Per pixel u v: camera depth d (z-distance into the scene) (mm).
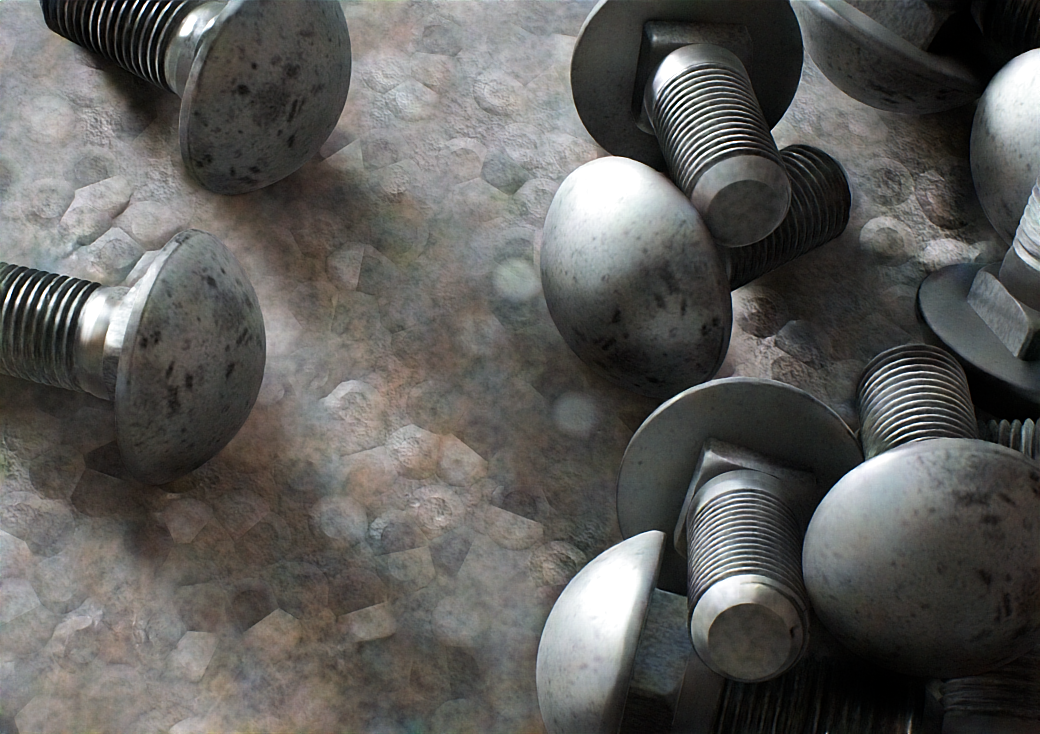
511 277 366
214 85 347
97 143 372
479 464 352
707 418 333
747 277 353
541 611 343
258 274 364
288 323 361
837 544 303
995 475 298
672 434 335
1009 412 344
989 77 369
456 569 345
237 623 340
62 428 352
